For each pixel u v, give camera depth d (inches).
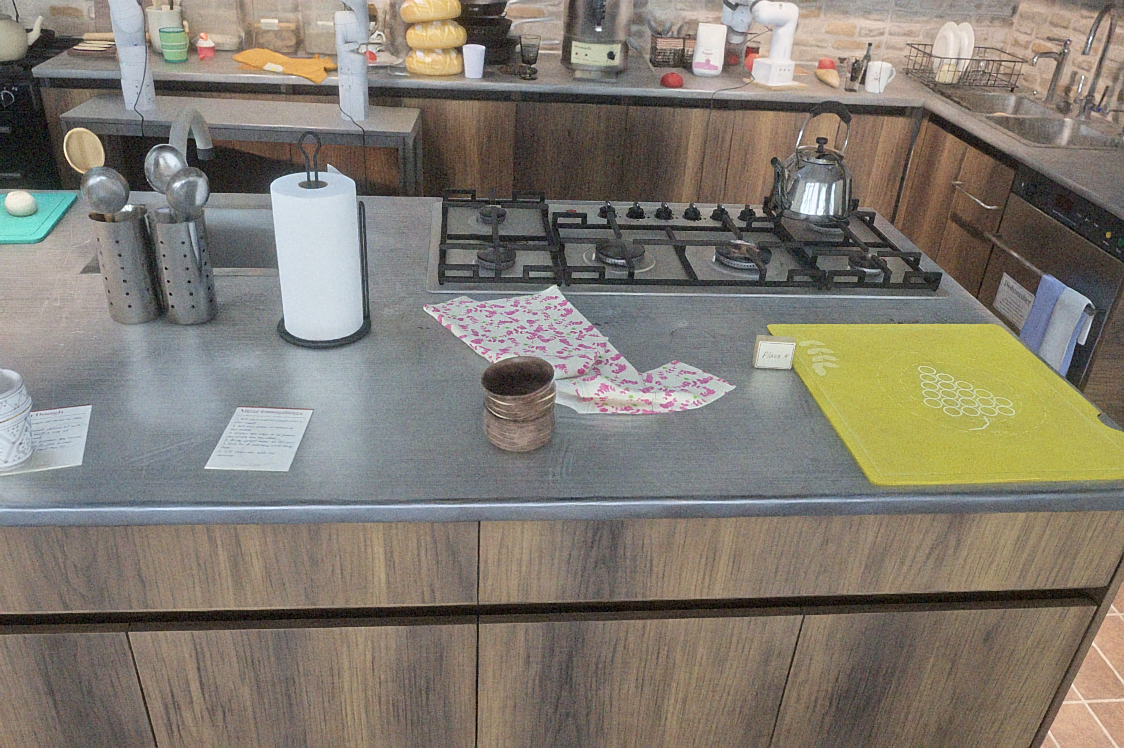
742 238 71.85
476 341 56.95
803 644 51.85
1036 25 145.29
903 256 70.67
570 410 51.37
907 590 50.41
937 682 54.66
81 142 55.22
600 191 136.84
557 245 67.87
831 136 135.69
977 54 149.53
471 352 56.64
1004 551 49.57
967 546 49.12
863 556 48.78
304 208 51.90
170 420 48.28
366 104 116.68
